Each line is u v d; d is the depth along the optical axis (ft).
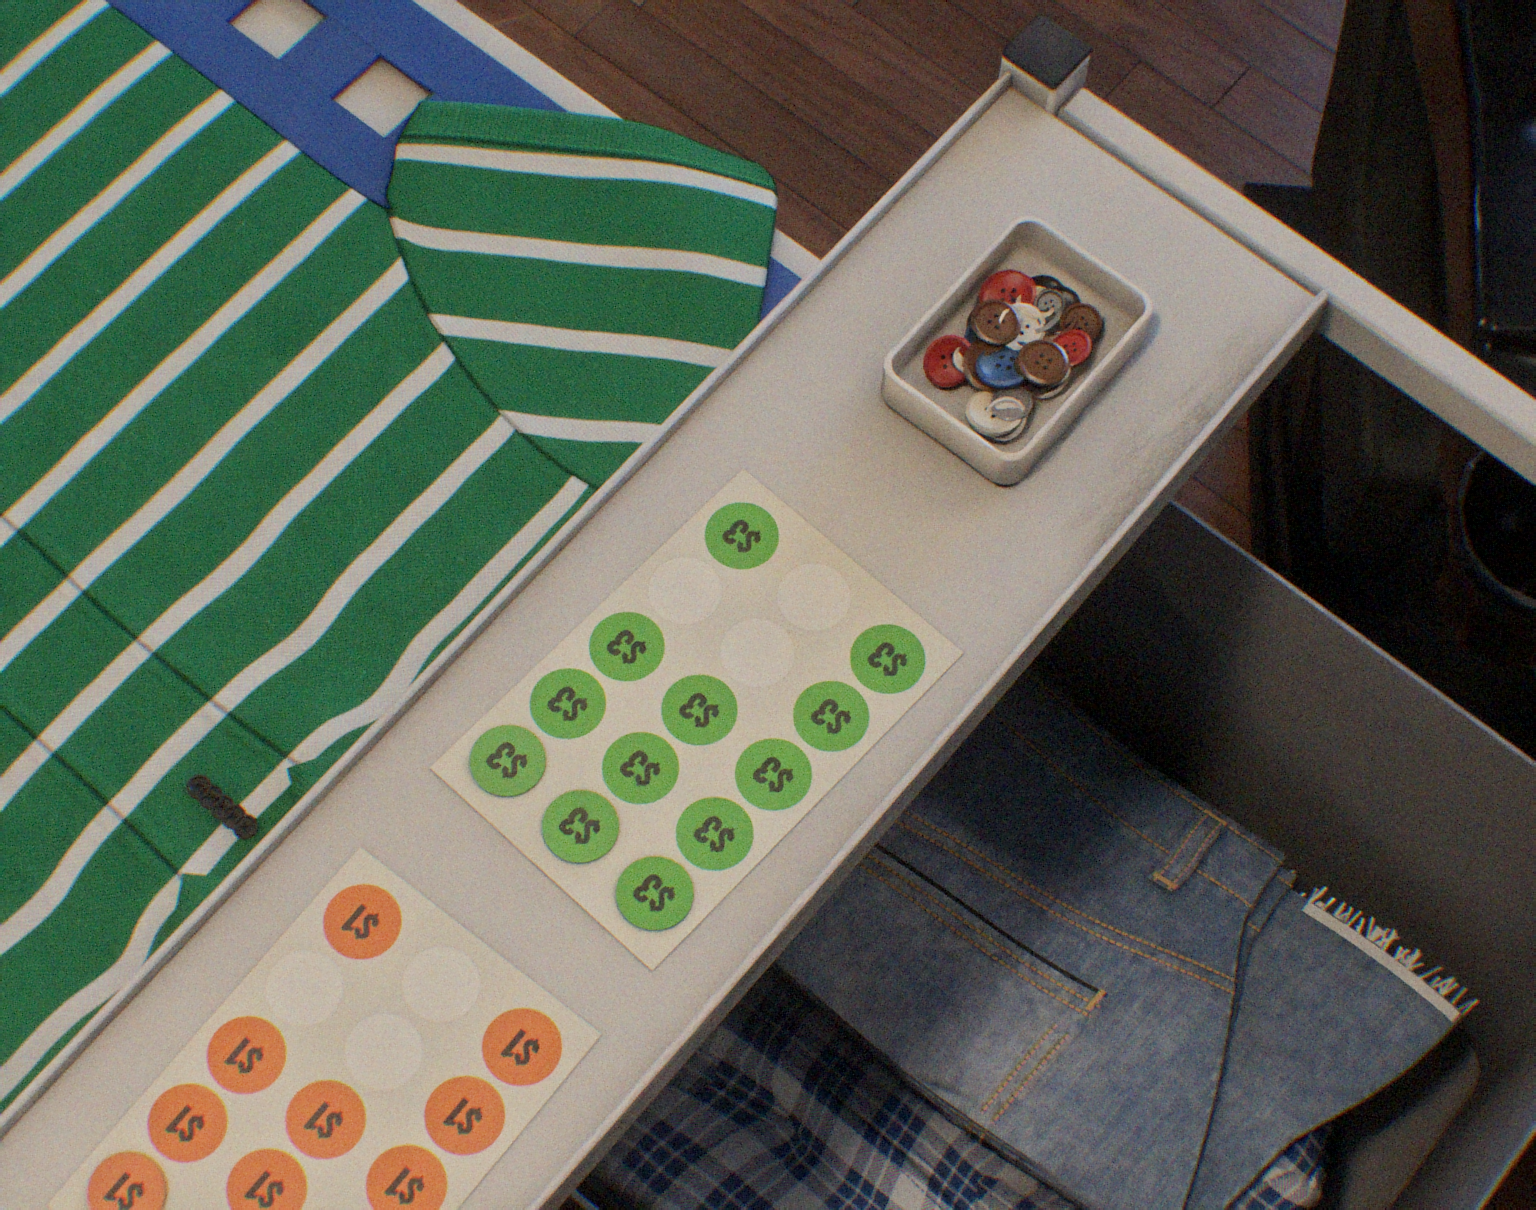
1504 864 3.824
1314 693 3.846
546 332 4.061
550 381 4.027
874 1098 3.902
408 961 2.840
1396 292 5.675
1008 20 7.355
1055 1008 3.882
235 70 4.265
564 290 4.091
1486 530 4.765
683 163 4.189
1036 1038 3.857
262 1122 2.763
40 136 4.187
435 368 4.031
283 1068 2.788
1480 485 4.600
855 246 3.223
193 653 3.827
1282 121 7.244
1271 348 3.181
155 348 4.033
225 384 4.011
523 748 2.940
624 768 2.937
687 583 3.031
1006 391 3.107
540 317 4.072
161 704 3.793
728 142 7.161
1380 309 3.220
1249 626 3.837
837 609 3.023
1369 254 5.725
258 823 3.712
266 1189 2.734
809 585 3.034
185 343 4.038
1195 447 3.094
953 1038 3.844
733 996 2.853
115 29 4.281
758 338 3.145
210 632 3.843
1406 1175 4.181
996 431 3.073
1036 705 4.149
